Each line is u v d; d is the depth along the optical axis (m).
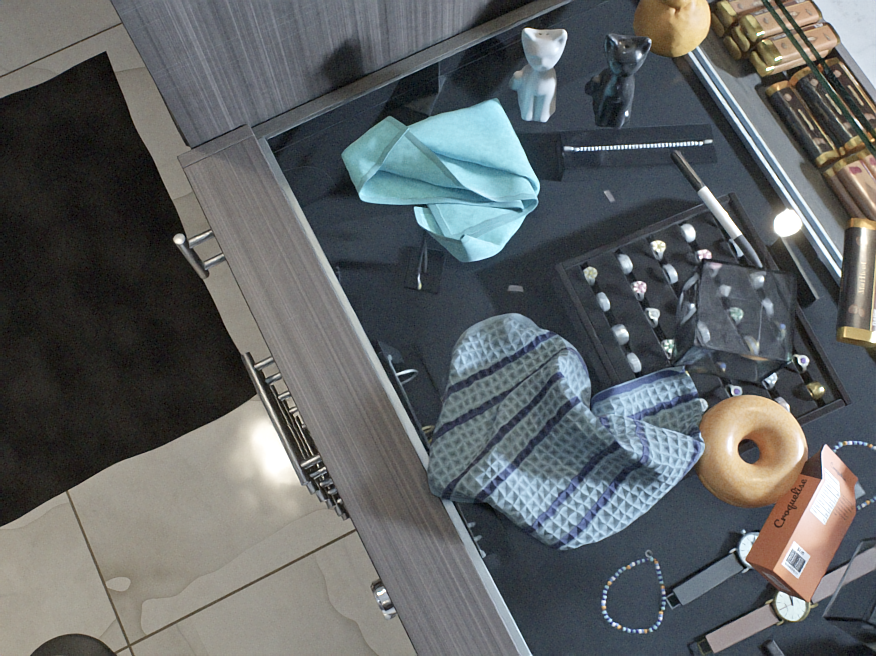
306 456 1.181
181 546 1.701
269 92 0.847
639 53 0.771
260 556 1.694
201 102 0.810
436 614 0.745
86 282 1.844
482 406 0.784
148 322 1.819
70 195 1.898
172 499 1.725
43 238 1.872
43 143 1.933
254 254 0.835
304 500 1.722
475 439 0.773
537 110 0.856
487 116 0.846
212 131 0.859
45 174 1.912
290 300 0.822
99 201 1.894
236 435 1.758
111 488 1.732
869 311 0.795
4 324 1.821
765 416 0.748
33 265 1.856
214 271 1.852
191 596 1.675
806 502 0.716
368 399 0.796
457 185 0.821
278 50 0.796
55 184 1.906
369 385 0.799
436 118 0.846
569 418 0.730
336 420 0.791
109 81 1.973
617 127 0.861
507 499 0.736
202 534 1.707
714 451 0.740
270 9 0.742
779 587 0.735
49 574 1.689
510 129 0.849
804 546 0.714
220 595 1.675
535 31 0.777
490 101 0.850
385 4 0.810
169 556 1.696
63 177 1.910
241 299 1.834
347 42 0.835
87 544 1.704
